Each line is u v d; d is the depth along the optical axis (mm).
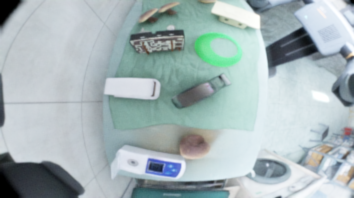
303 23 251
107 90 184
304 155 1255
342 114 1431
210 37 220
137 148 210
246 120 231
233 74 231
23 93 62
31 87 76
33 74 76
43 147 88
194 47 225
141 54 217
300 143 1229
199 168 227
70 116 169
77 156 168
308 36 356
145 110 218
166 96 221
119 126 212
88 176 178
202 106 225
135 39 162
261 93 238
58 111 137
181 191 229
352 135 1030
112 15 218
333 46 181
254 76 235
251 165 238
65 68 143
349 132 1089
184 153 186
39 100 94
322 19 143
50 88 116
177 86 222
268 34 855
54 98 127
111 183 271
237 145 234
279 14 508
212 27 228
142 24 215
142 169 189
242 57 231
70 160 142
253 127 234
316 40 249
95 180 198
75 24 119
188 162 225
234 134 233
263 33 863
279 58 684
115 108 213
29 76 69
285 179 479
